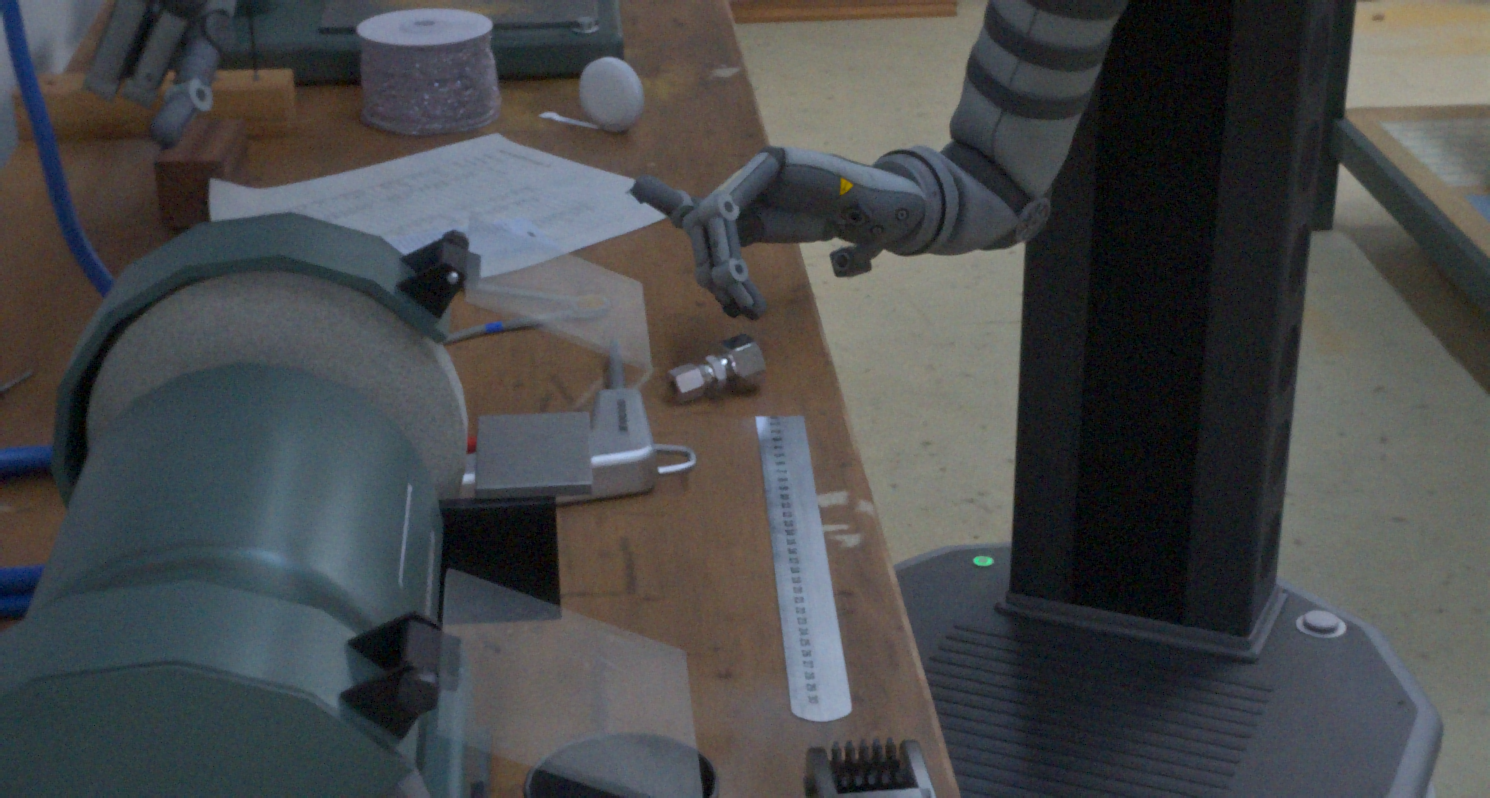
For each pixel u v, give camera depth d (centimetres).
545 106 182.5
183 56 120.5
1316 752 210.0
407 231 157.1
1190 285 211.7
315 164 169.9
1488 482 318.8
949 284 383.6
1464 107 402.7
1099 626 228.8
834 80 485.9
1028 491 226.8
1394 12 534.3
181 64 120.2
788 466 125.2
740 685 105.4
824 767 94.0
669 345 140.2
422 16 180.4
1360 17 530.7
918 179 144.0
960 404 341.2
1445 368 353.4
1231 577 222.3
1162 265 211.9
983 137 147.7
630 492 121.8
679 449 124.0
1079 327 217.5
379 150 172.8
